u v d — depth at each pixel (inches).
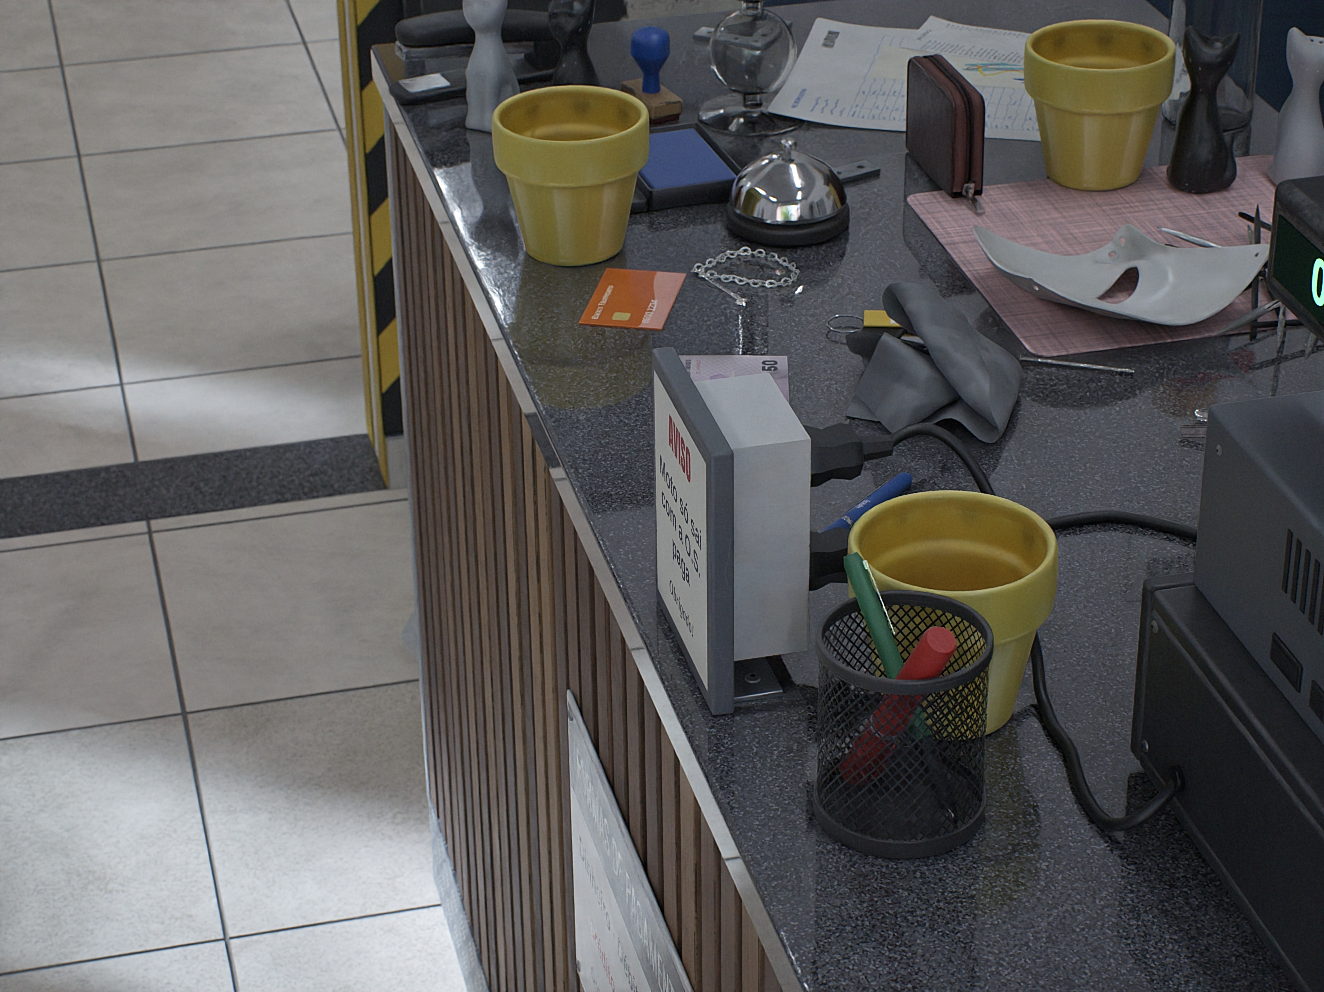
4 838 116.38
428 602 97.92
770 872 53.19
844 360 71.48
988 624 53.28
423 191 86.06
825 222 77.50
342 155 178.35
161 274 163.41
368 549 136.17
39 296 161.08
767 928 52.41
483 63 83.99
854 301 74.43
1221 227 78.01
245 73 190.86
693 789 57.24
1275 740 49.36
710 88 87.65
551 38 87.89
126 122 183.56
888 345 67.86
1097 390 69.89
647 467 66.80
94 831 116.72
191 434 146.50
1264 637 50.93
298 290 161.33
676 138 82.75
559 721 74.41
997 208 79.31
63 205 172.15
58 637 129.69
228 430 146.83
